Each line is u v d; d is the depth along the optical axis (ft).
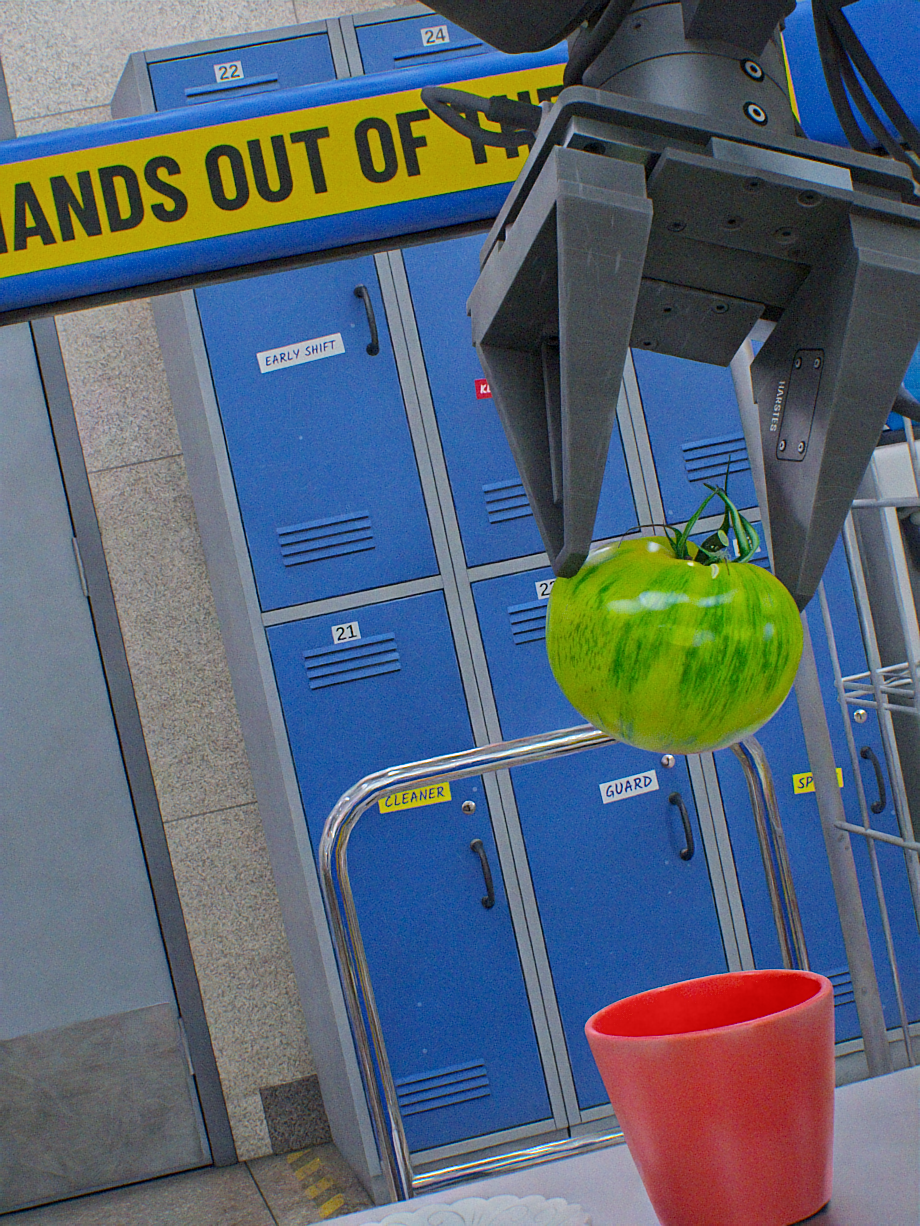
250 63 12.662
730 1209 3.569
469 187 3.140
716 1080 3.522
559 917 13.062
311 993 13.672
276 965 14.334
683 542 2.206
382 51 12.787
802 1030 3.552
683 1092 3.538
